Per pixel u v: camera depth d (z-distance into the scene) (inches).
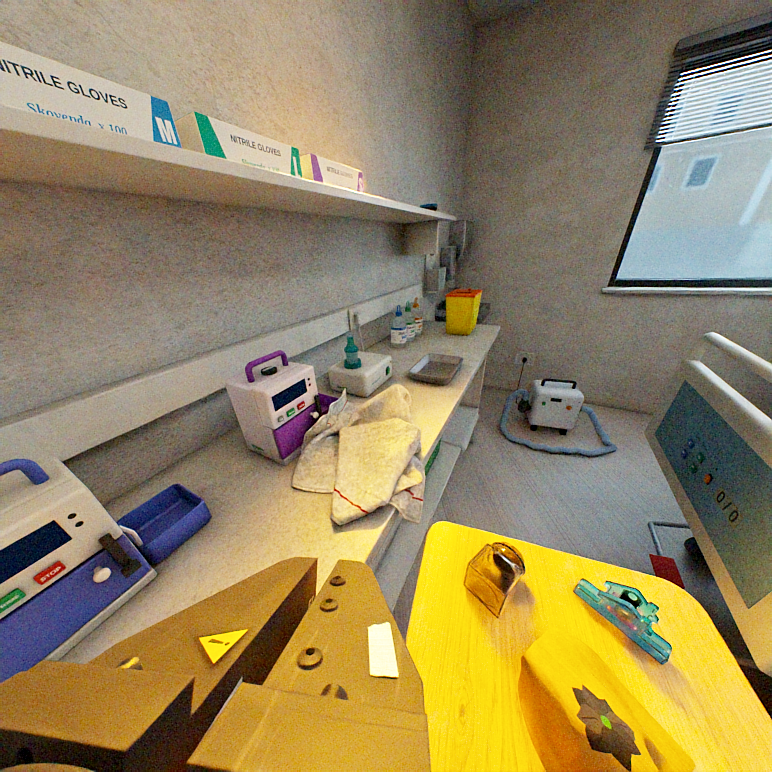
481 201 84.66
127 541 14.76
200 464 25.49
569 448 72.41
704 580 44.82
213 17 21.87
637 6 56.91
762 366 28.52
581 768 9.65
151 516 19.77
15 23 14.50
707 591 43.44
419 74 50.38
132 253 20.42
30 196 15.98
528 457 72.71
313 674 2.32
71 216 17.49
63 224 17.27
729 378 74.43
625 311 79.10
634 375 84.67
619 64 61.13
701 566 46.71
